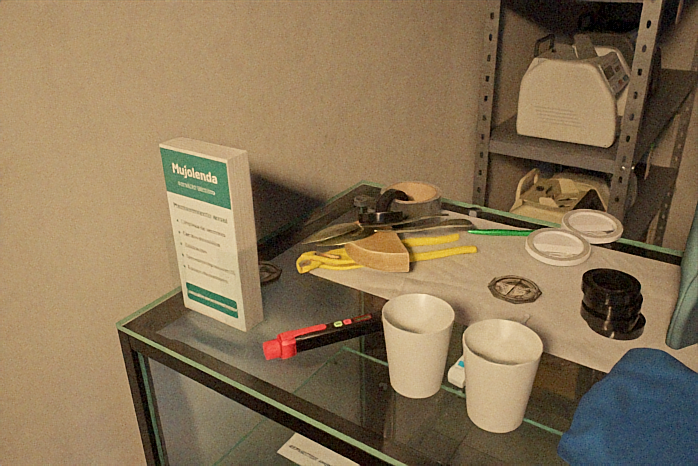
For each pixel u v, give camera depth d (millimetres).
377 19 1116
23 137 626
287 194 1013
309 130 1023
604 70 1480
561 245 854
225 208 652
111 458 825
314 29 973
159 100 756
